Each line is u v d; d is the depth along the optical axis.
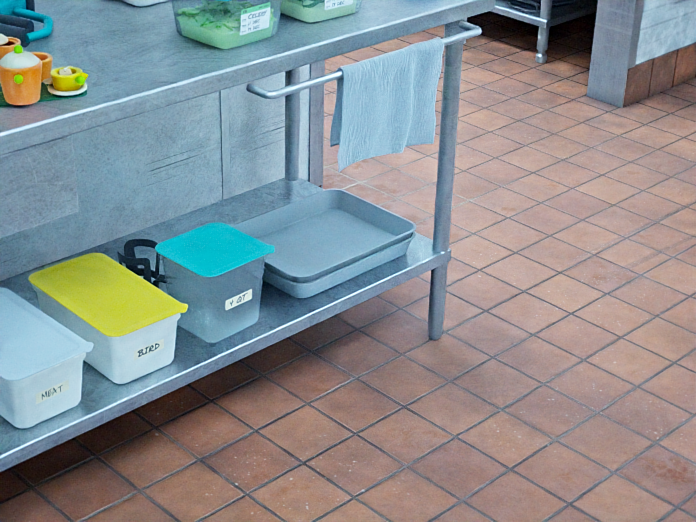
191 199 3.353
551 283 3.509
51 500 2.643
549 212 3.902
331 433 2.873
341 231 3.143
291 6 2.592
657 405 3.002
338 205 3.248
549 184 4.083
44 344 2.453
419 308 3.372
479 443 2.853
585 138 4.426
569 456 2.819
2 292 2.621
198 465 2.758
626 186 4.084
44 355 2.419
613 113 4.640
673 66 4.840
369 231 3.147
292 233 3.127
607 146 4.368
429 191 4.014
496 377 3.090
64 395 2.457
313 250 3.051
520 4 5.111
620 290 3.484
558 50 5.246
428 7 2.699
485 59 5.126
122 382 2.563
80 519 2.593
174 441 2.832
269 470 2.749
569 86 4.876
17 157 2.102
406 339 3.234
